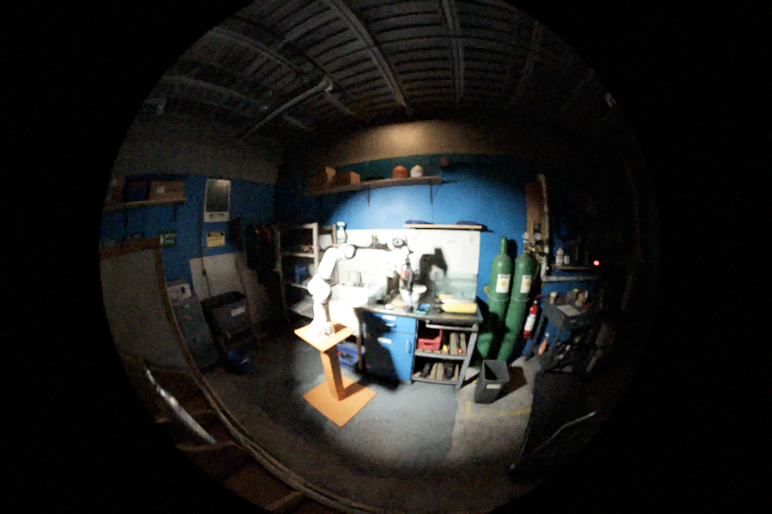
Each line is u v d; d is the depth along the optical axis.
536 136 1.274
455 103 1.524
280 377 1.428
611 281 0.839
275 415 0.903
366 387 1.467
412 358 1.450
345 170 2.107
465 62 0.794
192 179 1.189
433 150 1.710
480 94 1.247
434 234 1.827
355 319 1.611
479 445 0.595
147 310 0.160
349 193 2.125
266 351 1.825
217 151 1.438
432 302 1.574
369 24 0.466
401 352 1.462
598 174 0.870
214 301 1.566
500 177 1.481
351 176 1.849
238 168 1.869
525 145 1.391
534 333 1.471
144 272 0.170
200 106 0.704
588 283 0.915
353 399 1.281
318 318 1.131
